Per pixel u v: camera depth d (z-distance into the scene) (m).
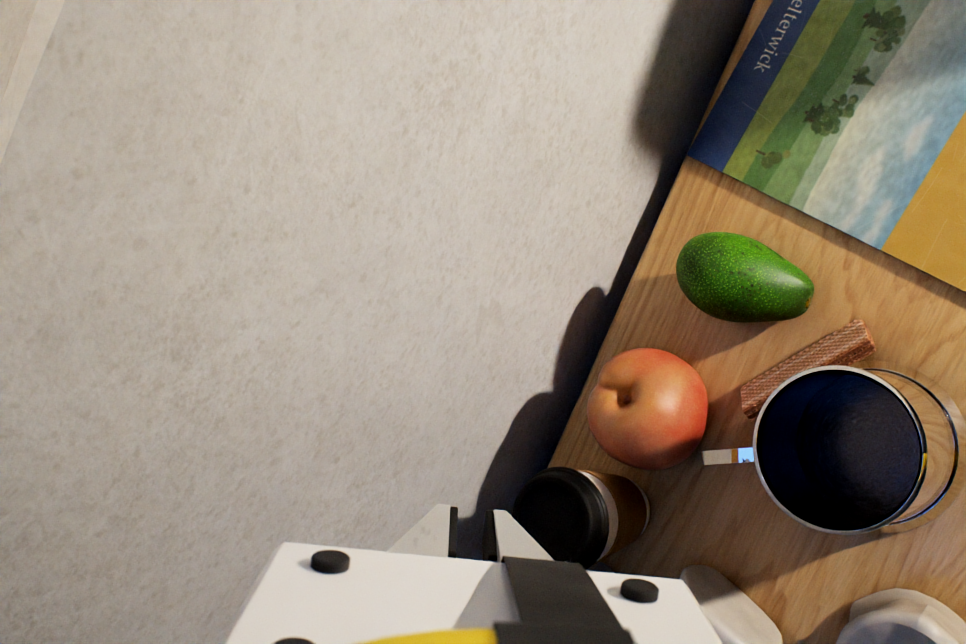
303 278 0.440
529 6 0.489
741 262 0.576
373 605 0.132
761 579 0.599
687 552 0.627
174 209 0.369
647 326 0.663
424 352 0.540
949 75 0.572
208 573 0.471
